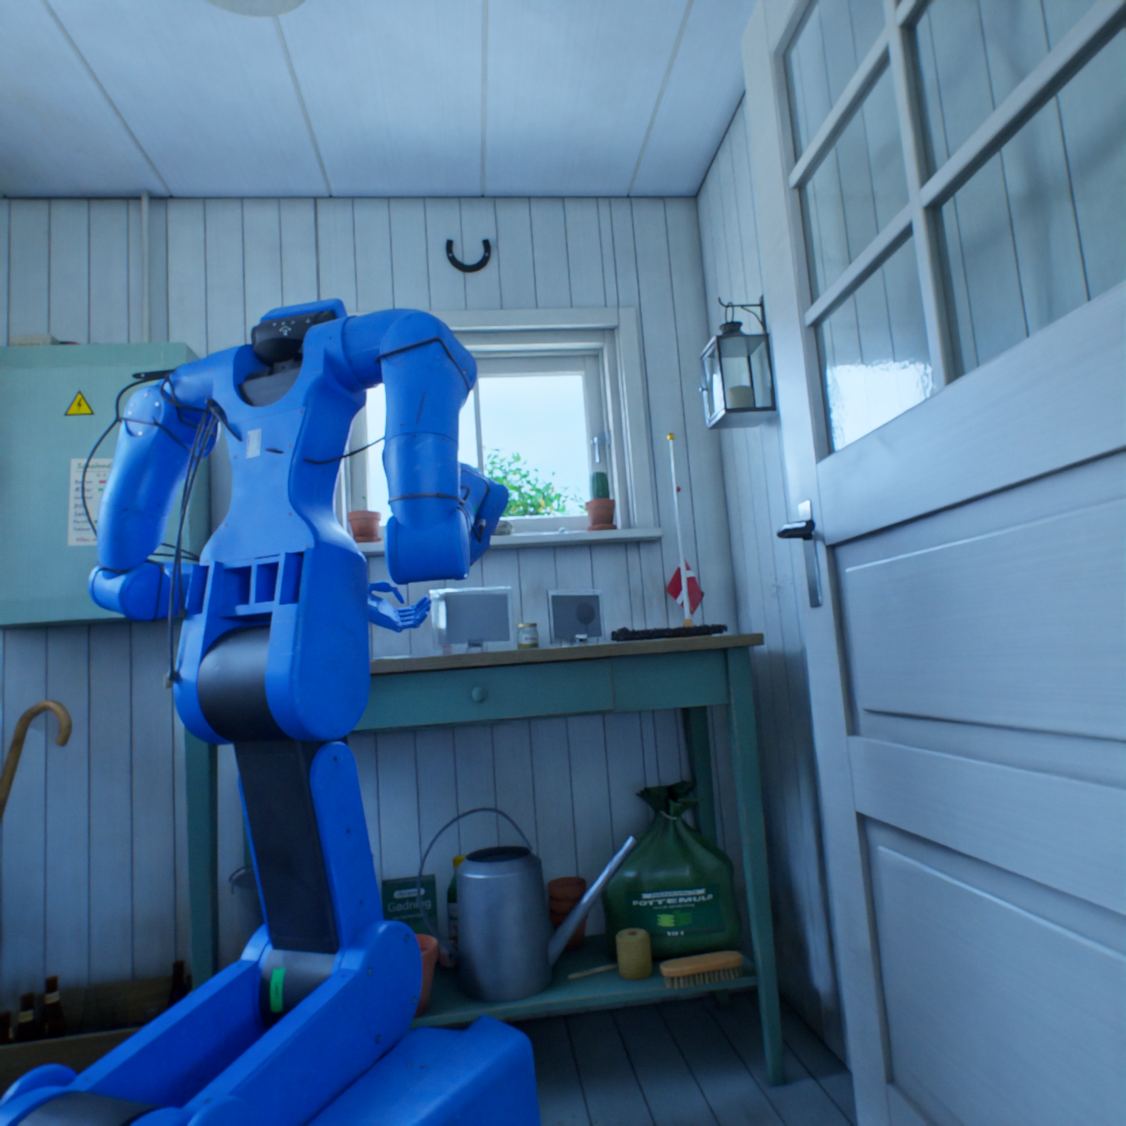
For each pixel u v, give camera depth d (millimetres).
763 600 1842
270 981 998
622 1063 1621
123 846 1799
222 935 1798
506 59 1623
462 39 1563
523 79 1682
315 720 932
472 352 2114
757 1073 1546
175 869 1812
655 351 2097
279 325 1105
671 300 2121
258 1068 794
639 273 2121
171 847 1810
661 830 1701
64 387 1768
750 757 1561
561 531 1974
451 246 2062
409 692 1507
